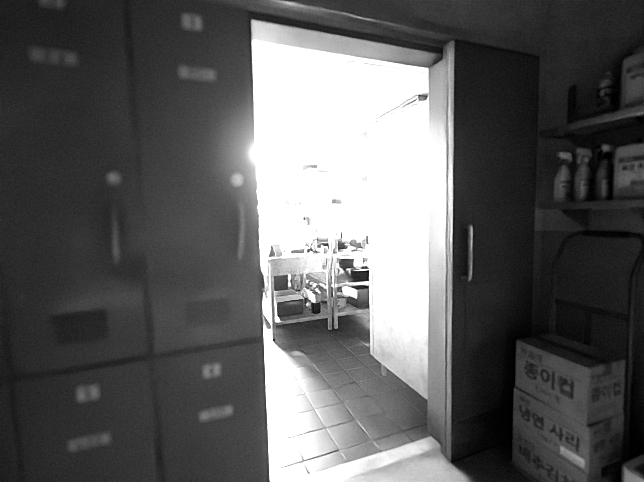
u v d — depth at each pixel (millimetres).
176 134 776
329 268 3453
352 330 3550
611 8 1509
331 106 4016
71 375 736
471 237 1506
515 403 1585
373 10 1290
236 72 813
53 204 702
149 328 803
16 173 676
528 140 1663
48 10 676
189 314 815
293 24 1292
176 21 759
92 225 730
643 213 1344
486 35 1496
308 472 1616
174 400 817
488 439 1714
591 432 1291
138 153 768
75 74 699
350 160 6170
